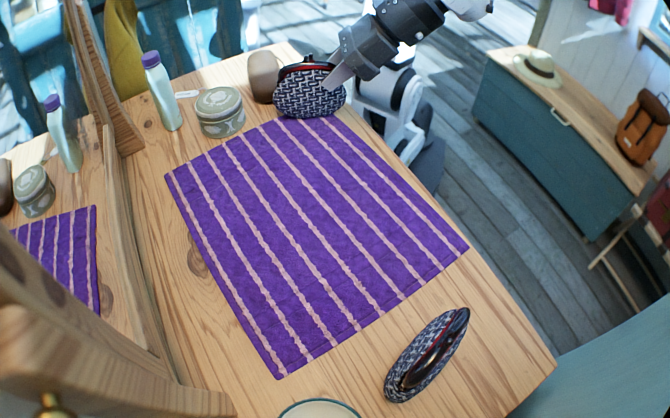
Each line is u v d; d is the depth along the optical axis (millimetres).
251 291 411
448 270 432
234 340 379
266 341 376
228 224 464
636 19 904
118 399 136
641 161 1032
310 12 2653
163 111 535
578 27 1259
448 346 279
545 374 343
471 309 401
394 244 449
